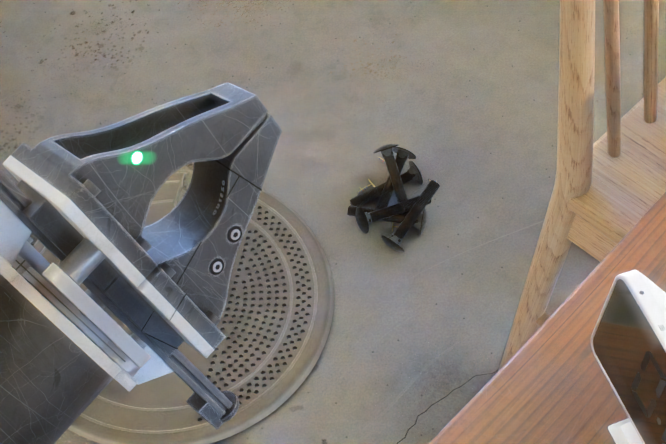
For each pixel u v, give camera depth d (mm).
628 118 1184
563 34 990
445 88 1837
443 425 1488
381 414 1502
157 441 1477
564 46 998
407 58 1880
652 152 1156
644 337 613
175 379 1535
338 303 1607
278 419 1505
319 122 1807
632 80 1831
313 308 1588
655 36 1098
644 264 735
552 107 1803
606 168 1146
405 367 1542
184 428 1488
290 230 1669
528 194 1704
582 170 1100
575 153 1083
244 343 1564
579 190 1120
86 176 360
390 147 1658
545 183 1714
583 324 711
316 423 1499
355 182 1732
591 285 728
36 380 358
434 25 1923
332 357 1556
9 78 1900
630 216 1110
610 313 645
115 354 385
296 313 1591
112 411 1507
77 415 378
